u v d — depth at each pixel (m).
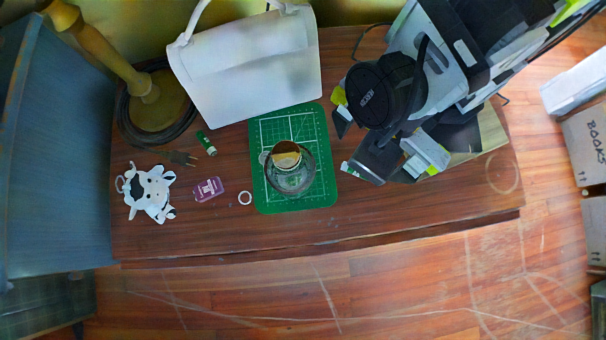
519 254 1.092
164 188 0.371
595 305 0.959
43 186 0.337
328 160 0.432
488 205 0.413
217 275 1.126
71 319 0.908
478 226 0.429
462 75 0.165
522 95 1.235
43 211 0.331
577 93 0.988
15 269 0.264
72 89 0.410
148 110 0.433
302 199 0.422
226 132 0.448
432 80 0.190
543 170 1.159
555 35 0.202
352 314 1.081
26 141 0.307
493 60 0.137
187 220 0.424
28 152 0.311
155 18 0.465
